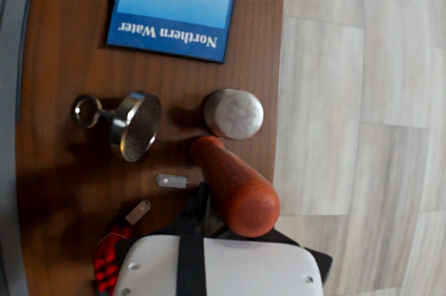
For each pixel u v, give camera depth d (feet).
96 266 1.040
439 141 3.735
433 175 3.777
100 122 1.315
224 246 0.594
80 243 1.360
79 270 1.373
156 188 1.372
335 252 3.716
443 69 3.636
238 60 1.350
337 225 3.677
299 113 3.472
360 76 3.507
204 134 1.369
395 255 3.839
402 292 3.941
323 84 3.467
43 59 1.256
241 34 1.339
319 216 3.635
